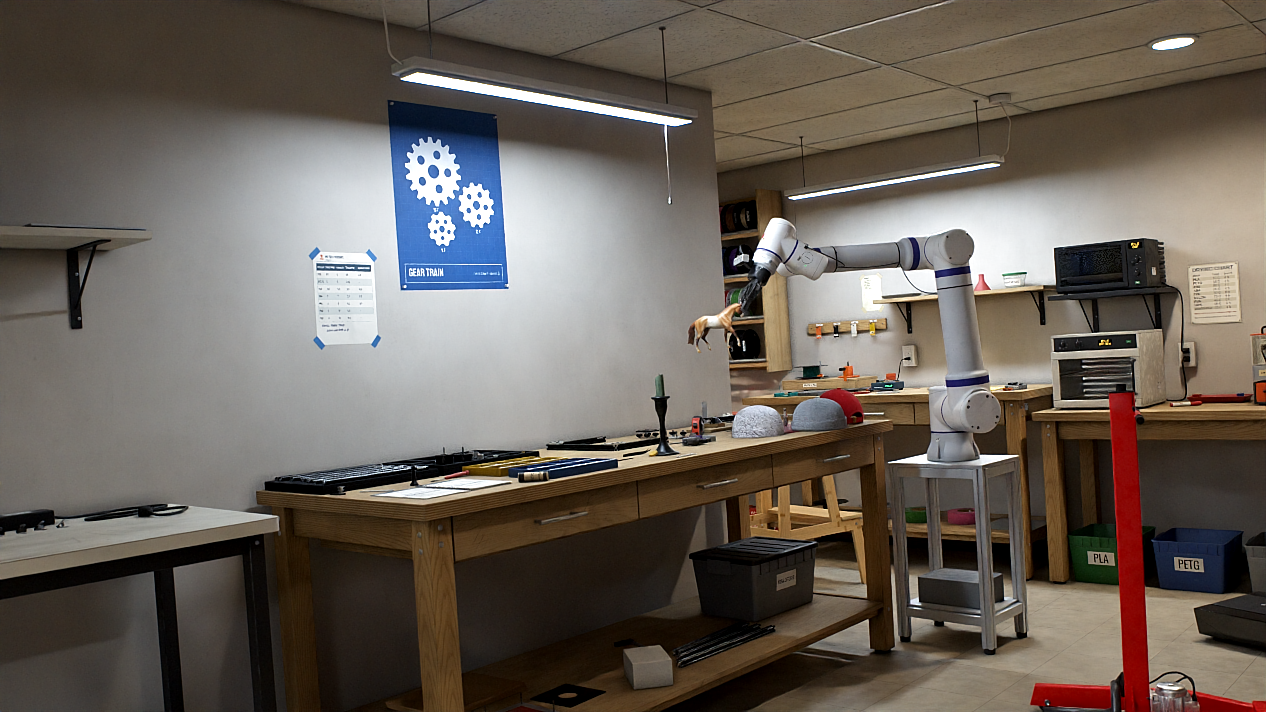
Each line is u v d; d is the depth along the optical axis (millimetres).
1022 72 4663
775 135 5797
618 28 3696
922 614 4172
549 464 3061
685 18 3630
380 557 3355
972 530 5308
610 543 4114
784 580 4023
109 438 2763
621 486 3047
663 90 4468
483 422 3684
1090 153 5376
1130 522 3017
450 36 3653
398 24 3490
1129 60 4562
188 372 2928
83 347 2725
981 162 5140
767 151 6269
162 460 2863
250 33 3106
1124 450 3019
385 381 3400
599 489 2982
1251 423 4435
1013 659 3905
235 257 3045
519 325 3825
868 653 4113
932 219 5969
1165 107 5126
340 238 3302
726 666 3394
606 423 4128
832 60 4298
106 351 2767
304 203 3215
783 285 6603
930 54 4288
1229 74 4924
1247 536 4966
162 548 2252
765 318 6454
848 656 4093
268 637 2452
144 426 2832
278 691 3078
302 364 3187
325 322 3250
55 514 2655
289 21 3202
